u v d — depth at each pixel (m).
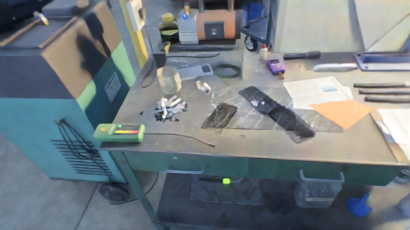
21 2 3.739
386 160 0.675
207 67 1.093
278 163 0.749
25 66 0.903
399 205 1.227
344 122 0.786
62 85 0.949
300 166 0.746
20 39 0.957
